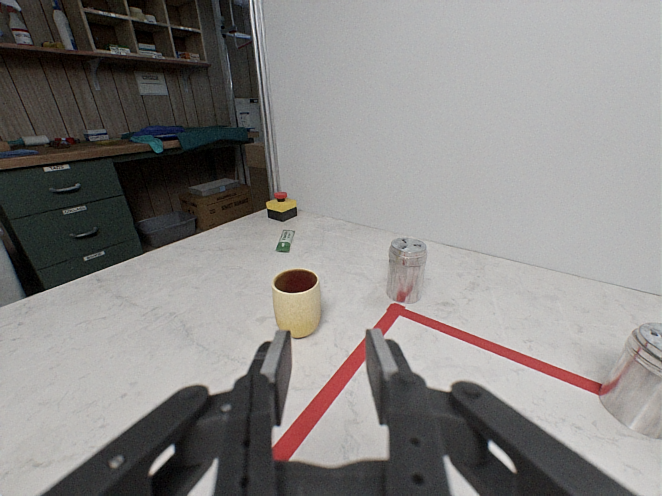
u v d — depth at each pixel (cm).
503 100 53.5
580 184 51.2
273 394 10.0
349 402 33.8
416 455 6.1
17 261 176.4
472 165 60.5
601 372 36.5
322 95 76.2
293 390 35.4
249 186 247.0
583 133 48.6
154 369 38.9
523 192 56.8
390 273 49.7
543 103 50.3
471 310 48.0
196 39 212.2
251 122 255.9
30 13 157.3
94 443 30.4
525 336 42.4
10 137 162.2
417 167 67.7
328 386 35.7
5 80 155.9
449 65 56.7
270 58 82.1
